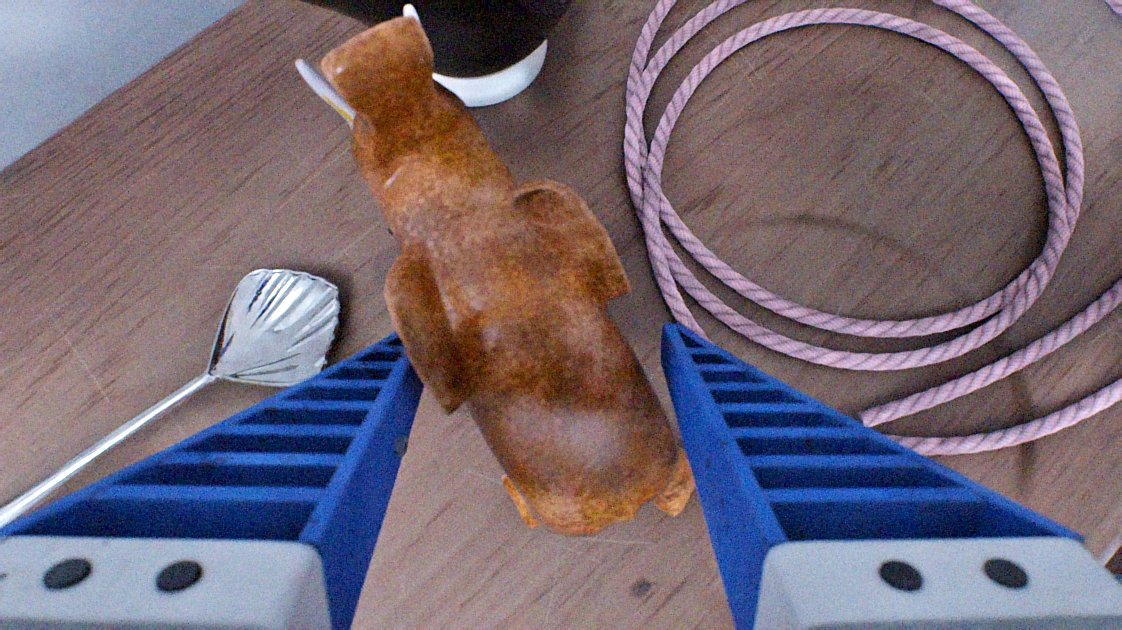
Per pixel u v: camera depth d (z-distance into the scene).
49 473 0.195
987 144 0.221
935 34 0.231
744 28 0.241
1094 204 0.213
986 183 0.217
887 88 0.230
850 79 0.232
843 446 0.106
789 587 0.074
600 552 0.187
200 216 0.228
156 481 0.094
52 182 0.236
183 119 0.242
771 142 0.226
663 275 0.205
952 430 0.192
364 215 0.225
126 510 0.086
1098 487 0.185
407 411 0.128
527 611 0.183
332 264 0.220
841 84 0.232
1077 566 0.076
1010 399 0.194
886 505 0.089
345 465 0.094
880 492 0.090
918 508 0.089
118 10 0.251
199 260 0.223
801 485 0.098
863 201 0.217
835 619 0.069
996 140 0.222
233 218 0.227
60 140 0.242
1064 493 0.185
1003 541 0.080
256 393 0.207
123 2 0.250
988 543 0.080
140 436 0.205
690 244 0.210
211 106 0.243
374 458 0.104
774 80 0.234
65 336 0.217
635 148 0.219
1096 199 0.213
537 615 0.183
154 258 0.224
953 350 0.195
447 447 0.199
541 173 0.226
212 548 0.076
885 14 0.235
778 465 0.097
